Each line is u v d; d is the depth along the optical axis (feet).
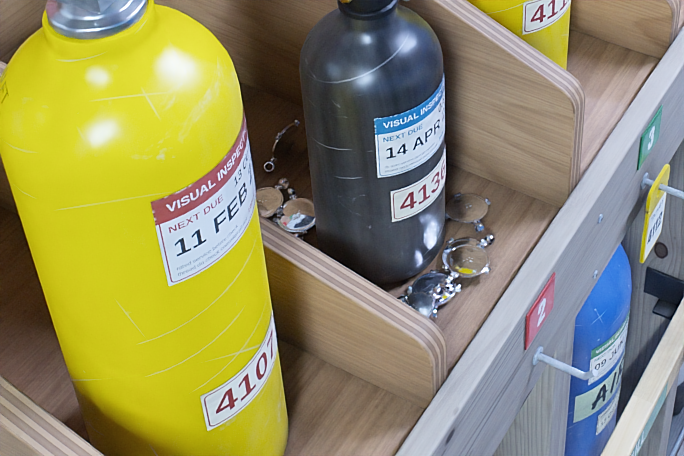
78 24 1.755
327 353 2.616
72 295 1.945
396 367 2.516
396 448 2.481
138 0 1.801
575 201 2.922
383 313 2.454
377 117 2.483
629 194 3.217
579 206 2.909
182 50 1.855
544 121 2.862
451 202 2.999
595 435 4.524
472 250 2.855
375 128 2.497
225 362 2.110
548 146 2.901
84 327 1.988
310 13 3.049
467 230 2.940
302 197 3.015
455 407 2.474
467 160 3.067
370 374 2.579
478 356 2.572
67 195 1.793
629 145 3.077
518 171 2.999
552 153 2.908
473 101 2.940
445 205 3.003
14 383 2.585
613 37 3.486
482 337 2.610
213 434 2.187
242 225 2.010
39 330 2.692
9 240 2.892
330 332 2.564
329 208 2.688
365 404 2.560
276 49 3.189
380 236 2.691
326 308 2.521
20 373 2.605
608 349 4.242
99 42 1.758
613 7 3.427
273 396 2.312
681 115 3.495
